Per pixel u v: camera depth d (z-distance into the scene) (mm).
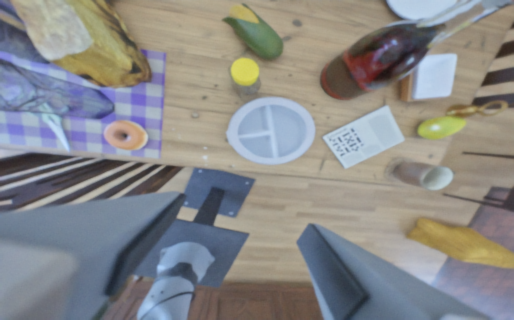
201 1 359
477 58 435
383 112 448
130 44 324
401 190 1411
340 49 405
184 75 396
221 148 451
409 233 1544
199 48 383
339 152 472
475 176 1427
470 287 1826
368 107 449
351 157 479
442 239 1318
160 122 420
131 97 400
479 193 1481
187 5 359
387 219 1485
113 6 328
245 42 366
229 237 612
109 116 408
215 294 1306
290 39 391
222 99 417
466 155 1364
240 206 1327
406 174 448
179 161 452
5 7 290
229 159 461
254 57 396
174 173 524
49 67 371
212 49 385
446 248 1260
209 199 1034
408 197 1436
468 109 433
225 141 446
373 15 390
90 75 292
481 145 1348
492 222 1587
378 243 1555
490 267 1760
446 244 1279
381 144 475
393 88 440
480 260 1249
